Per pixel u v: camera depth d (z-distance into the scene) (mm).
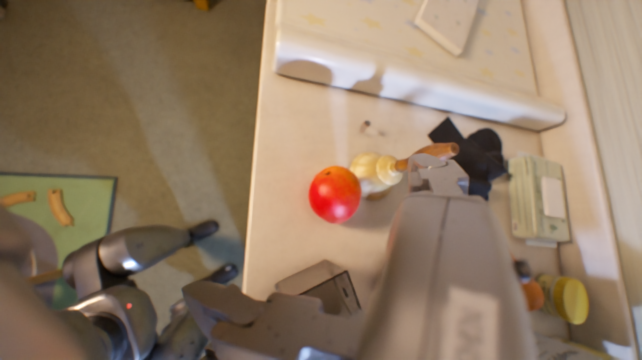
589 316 427
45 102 971
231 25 1296
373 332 56
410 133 413
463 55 462
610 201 442
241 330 78
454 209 77
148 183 1040
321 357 69
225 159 1162
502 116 457
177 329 460
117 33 1105
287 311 83
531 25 562
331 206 275
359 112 386
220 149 1163
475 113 448
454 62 450
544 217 422
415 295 56
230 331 78
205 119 1165
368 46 381
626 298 393
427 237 68
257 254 299
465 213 74
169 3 1208
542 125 491
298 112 352
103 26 1091
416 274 60
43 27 1014
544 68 530
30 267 866
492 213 74
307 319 79
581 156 457
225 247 1094
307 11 362
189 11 1235
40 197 910
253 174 316
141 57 1121
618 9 448
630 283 409
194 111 1155
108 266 397
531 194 426
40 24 1012
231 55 1266
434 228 71
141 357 353
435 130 428
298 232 320
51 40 1015
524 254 451
